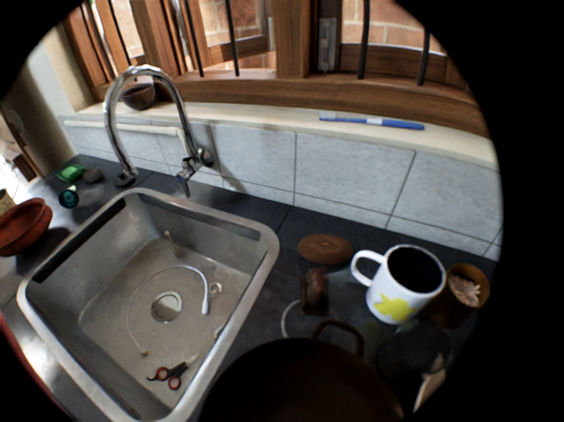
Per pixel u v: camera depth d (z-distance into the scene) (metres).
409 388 0.259
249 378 0.280
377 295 0.319
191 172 0.538
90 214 0.633
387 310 0.310
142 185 0.700
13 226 0.593
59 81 0.701
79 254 0.591
